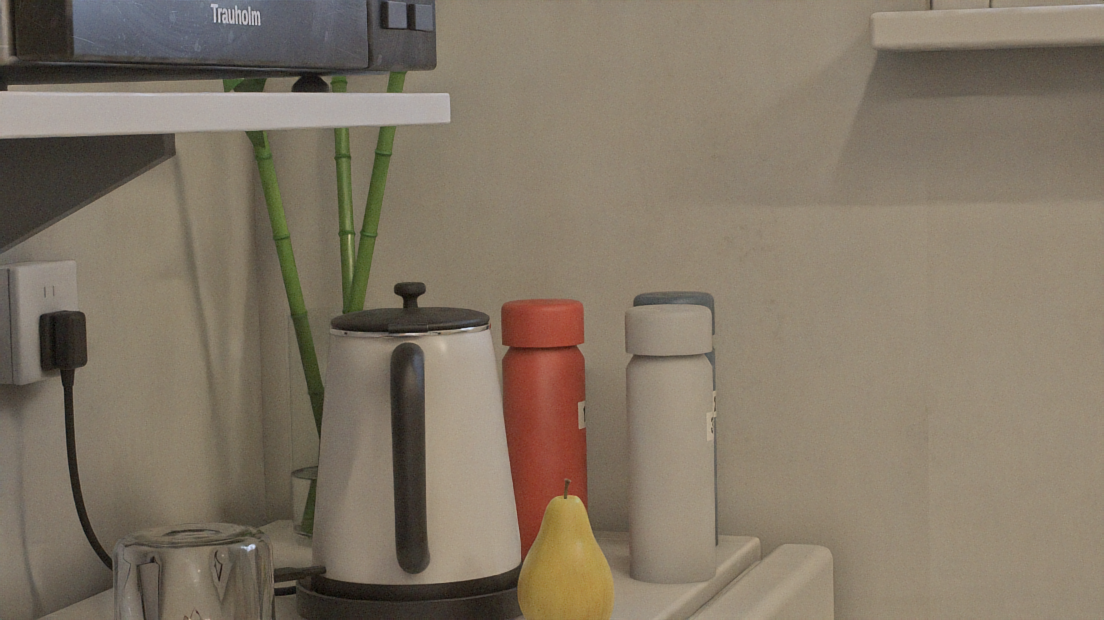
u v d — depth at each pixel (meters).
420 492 1.597
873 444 1.990
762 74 1.991
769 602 1.757
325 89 1.444
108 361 1.888
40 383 1.786
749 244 2.008
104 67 1.126
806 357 2.001
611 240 2.046
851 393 1.992
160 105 1.118
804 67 1.979
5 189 1.457
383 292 2.117
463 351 1.677
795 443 2.011
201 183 2.044
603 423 2.063
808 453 2.008
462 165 2.082
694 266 2.025
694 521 1.802
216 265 2.073
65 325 1.708
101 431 1.877
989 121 1.935
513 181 2.069
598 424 2.065
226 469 2.095
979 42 1.834
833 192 1.981
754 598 1.761
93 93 1.057
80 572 1.847
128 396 1.920
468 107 2.076
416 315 1.682
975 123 1.939
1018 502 1.956
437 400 1.664
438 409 1.664
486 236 2.082
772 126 1.992
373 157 2.108
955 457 1.969
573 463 1.888
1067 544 1.947
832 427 2.000
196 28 1.144
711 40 2.002
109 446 1.890
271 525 2.101
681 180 2.021
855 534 2.002
